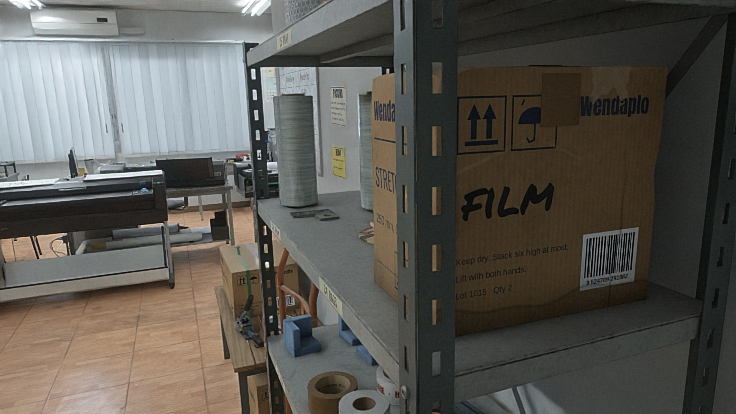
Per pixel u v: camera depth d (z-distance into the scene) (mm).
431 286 435
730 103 528
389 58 1361
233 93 7182
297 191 1175
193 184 4893
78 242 5180
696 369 591
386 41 893
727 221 562
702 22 613
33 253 5473
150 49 6698
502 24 800
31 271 4239
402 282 454
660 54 669
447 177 421
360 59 1332
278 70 2896
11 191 3872
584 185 553
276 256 2774
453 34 399
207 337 3420
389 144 600
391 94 578
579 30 745
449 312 447
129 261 4504
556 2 514
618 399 796
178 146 7049
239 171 5046
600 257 581
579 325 555
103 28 6357
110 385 2866
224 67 7071
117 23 6473
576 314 583
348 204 1218
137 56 6648
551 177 537
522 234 538
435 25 728
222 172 4916
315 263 787
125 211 4174
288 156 1159
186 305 3968
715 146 580
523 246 542
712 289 574
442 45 397
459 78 482
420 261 427
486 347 512
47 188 3957
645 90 557
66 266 4328
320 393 1026
